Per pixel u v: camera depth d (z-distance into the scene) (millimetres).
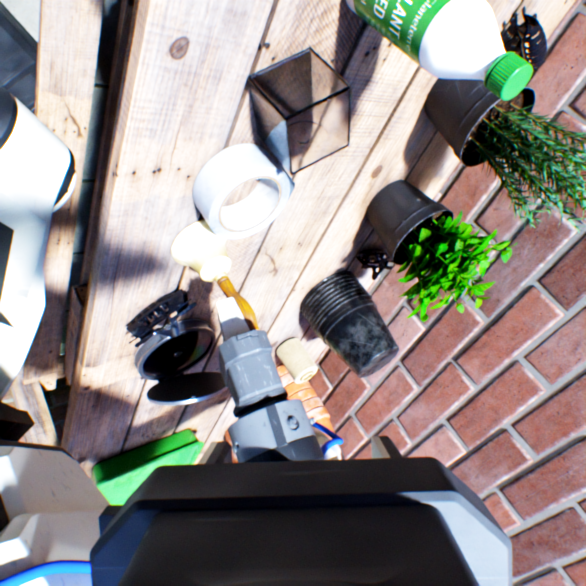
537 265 803
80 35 869
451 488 137
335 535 122
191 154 541
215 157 557
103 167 1100
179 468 158
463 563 110
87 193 1529
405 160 775
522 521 899
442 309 962
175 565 114
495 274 863
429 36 412
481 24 397
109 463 1032
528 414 857
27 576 352
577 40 709
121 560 139
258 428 501
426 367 1010
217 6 430
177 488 145
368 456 1188
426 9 411
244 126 550
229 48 467
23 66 980
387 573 107
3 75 973
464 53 403
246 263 759
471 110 618
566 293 776
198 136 528
